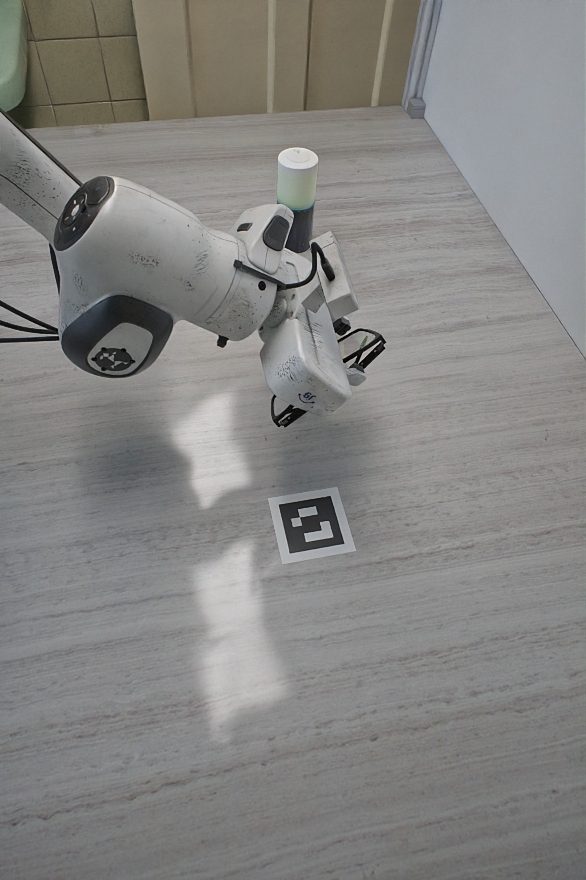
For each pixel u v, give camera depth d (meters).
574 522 0.690
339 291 0.542
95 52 1.531
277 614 0.614
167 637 0.596
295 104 1.552
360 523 0.679
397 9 1.434
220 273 0.513
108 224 0.456
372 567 0.648
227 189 1.050
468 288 0.922
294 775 0.530
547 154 0.859
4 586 0.620
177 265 0.489
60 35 1.484
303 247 0.950
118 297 0.499
